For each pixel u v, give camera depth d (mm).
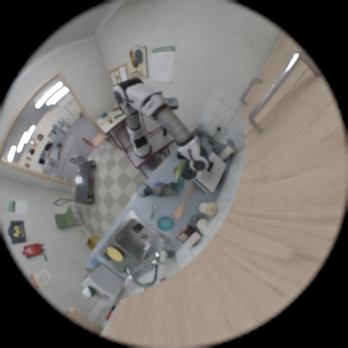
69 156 1518
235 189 432
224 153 615
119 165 1573
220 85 288
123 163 1595
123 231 554
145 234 600
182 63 244
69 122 2031
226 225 55
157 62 278
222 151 623
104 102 988
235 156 693
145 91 136
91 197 1168
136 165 695
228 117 482
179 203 579
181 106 723
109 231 428
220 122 587
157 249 432
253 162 66
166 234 486
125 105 188
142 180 1509
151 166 1452
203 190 622
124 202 1332
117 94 136
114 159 1612
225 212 382
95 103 809
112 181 1442
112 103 1195
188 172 292
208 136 829
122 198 1354
